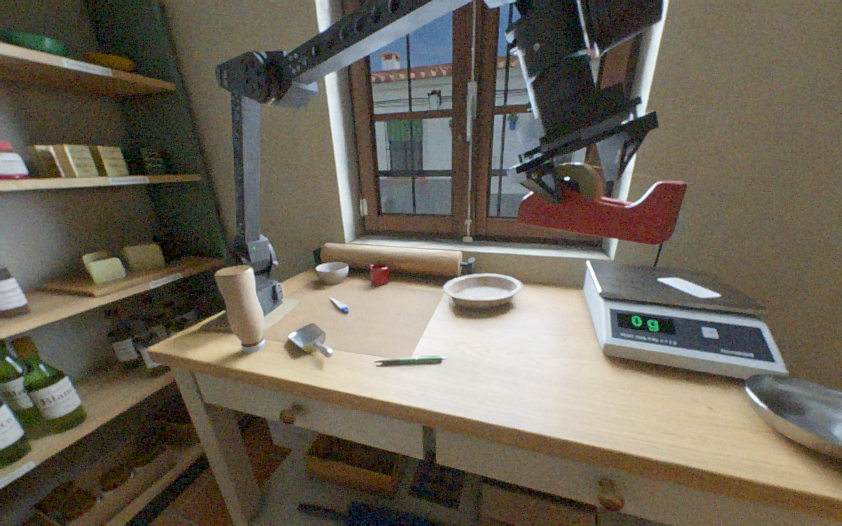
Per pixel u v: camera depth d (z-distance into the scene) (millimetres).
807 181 689
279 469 982
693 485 371
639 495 429
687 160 736
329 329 684
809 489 337
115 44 1022
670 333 541
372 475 870
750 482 348
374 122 1026
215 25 952
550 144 273
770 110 665
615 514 842
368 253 987
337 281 945
